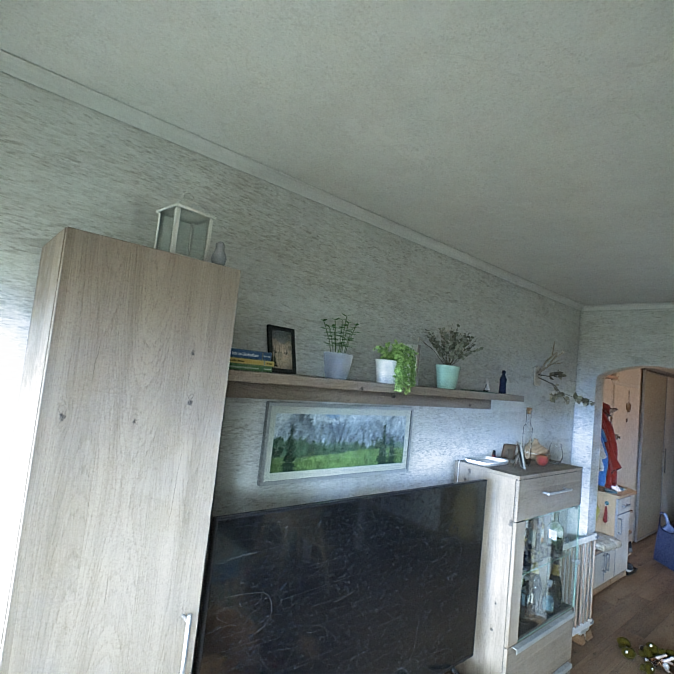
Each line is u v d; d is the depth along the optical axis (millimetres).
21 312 1245
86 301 1038
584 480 3542
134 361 1108
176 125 1476
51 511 997
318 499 1938
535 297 3206
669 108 1134
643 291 3017
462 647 2110
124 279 1091
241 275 1686
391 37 995
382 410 2168
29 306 1257
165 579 1163
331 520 1577
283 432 1797
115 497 1083
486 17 914
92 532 1051
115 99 1359
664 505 7036
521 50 993
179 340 1180
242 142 1544
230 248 1655
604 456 4353
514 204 1822
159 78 1233
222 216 1633
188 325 1196
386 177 1698
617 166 1442
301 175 1760
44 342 1034
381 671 1752
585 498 3520
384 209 2026
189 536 1204
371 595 1711
